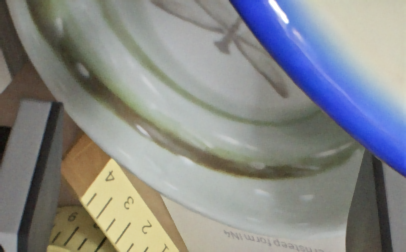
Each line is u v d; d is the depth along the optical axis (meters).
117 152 0.262
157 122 0.263
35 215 0.168
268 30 0.129
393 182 0.186
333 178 0.247
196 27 0.242
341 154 0.244
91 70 0.257
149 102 0.261
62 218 0.347
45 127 0.182
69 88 0.256
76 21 0.249
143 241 0.329
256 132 0.256
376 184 0.184
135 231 0.326
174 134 0.263
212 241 0.326
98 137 0.261
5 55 0.271
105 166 0.315
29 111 0.185
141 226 0.328
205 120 0.260
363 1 0.134
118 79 0.259
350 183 0.243
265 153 0.257
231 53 0.242
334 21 0.132
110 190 0.318
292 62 0.131
